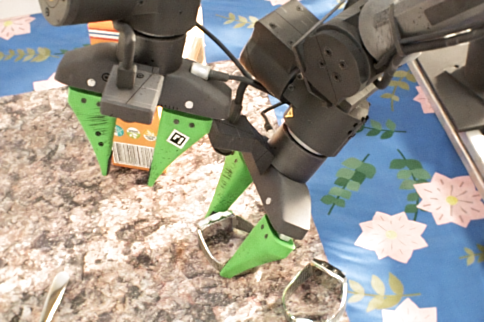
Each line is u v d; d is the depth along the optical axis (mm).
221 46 674
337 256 826
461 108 906
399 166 912
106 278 812
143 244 842
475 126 885
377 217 861
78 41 1095
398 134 948
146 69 616
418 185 891
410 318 770
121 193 893
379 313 776
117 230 856
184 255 831
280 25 728
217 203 835
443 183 892
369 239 840
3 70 1058
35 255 835
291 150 749
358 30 656
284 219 731
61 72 651
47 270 821
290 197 743
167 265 822
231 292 797
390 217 860
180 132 676
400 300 785
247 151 737
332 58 667
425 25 596
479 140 878
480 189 872
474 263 813
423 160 917
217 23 1112
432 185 890
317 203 877
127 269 820
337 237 844
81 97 666
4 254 837
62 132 965
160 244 842
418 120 964
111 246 841
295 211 741
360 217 862
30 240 849
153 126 869
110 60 643
